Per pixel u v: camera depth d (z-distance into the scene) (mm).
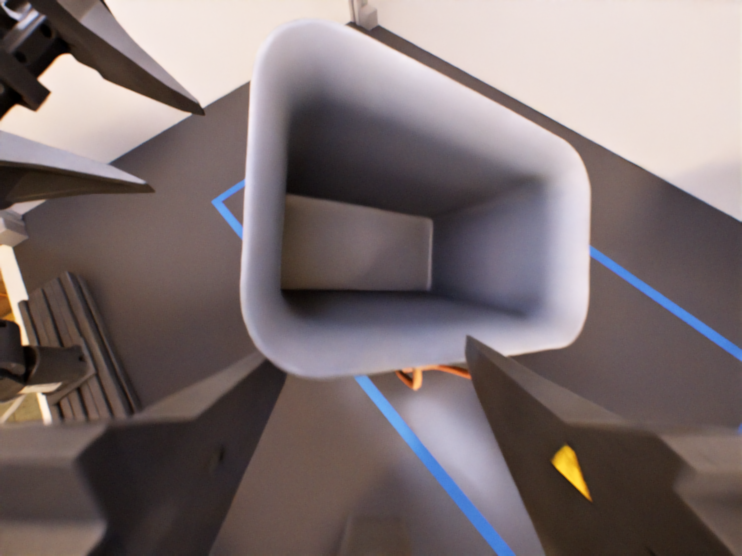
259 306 87
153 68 138
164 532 60
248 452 90
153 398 409
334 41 99
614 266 431
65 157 120
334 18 730
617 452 53
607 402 361
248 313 83
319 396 392
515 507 326
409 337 122
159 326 453
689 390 359
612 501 54
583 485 60
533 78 539
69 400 389
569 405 71
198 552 70
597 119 502
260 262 87
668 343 382
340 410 382
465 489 337
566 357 386
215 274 483
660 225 452
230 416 80
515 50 531
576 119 529
